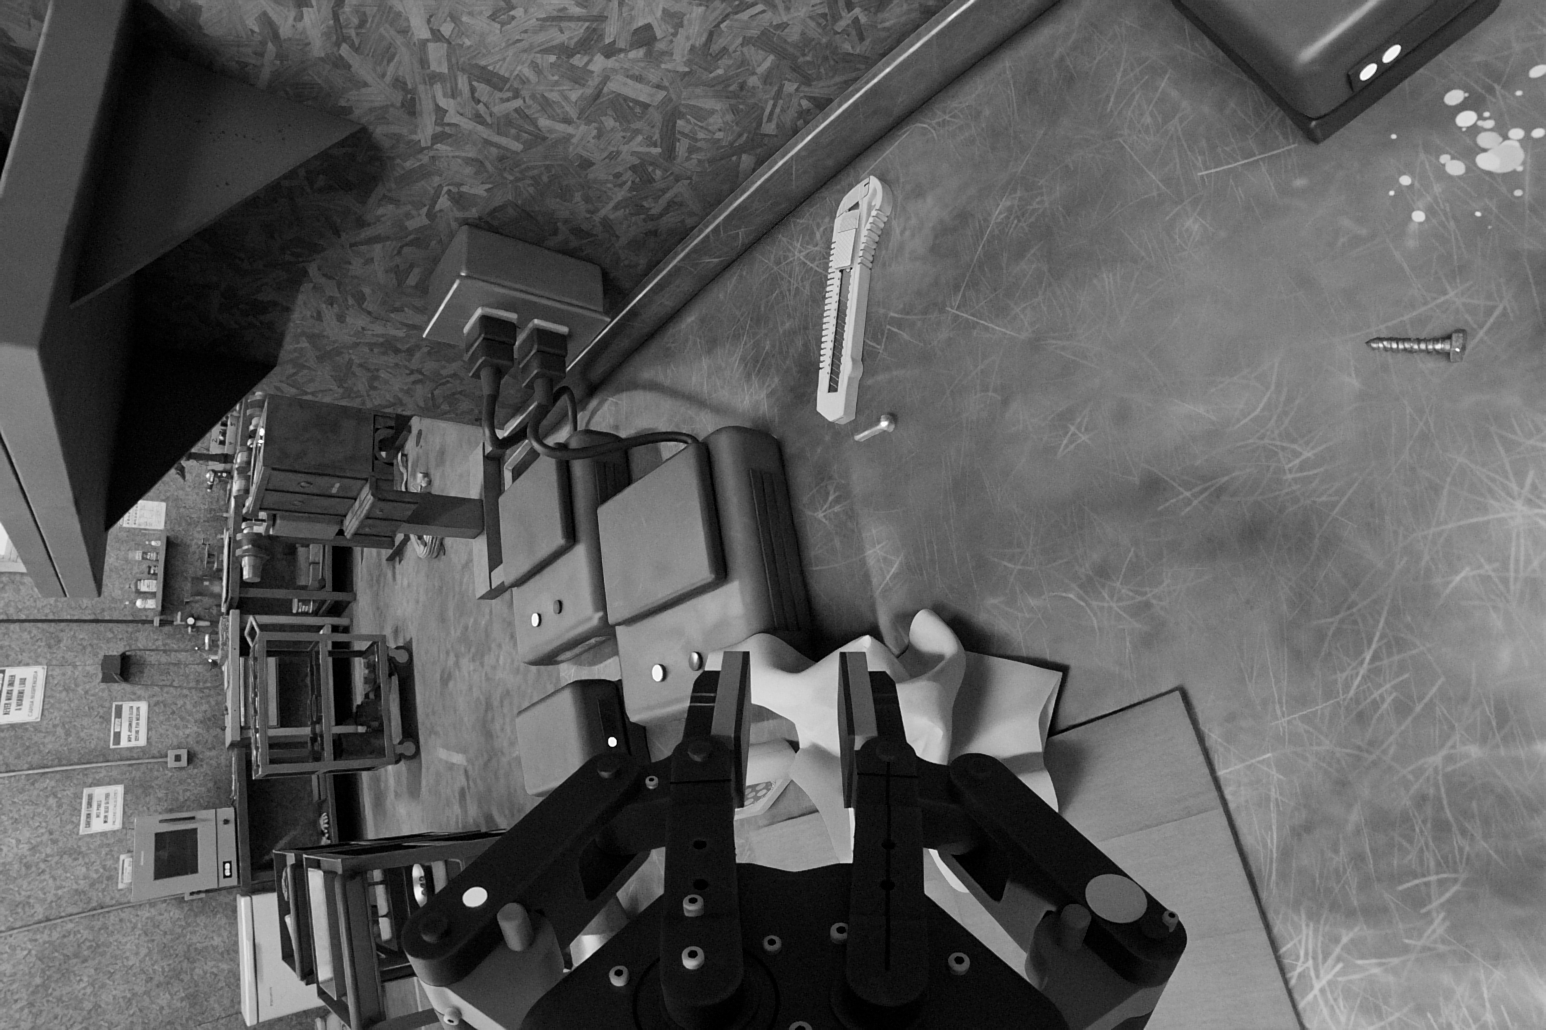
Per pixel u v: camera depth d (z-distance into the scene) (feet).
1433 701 0.754
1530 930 0.665
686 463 1.499
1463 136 0.758
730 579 1.433
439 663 11.465
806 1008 0.326
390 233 1.481
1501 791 0.695
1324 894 0.812
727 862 0.390
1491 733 0.708
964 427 1.281
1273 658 0.898
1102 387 1.105
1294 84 0.766
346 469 6.989
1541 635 0.684
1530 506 0.700
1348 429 0.850
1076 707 1.093
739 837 1.603
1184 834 0.936
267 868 14.353
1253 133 0.944
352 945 4.747
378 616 14.569
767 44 1.253
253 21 0.960
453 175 1.379
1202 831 0.919
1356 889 0.786
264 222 1.338
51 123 0.764
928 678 1.085
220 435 16.409
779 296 1.653
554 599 1.951
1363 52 0.720
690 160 1.503
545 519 1.939
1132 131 1.082
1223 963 0.871
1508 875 0.682
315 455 6.788
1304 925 0.822
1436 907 0.724
